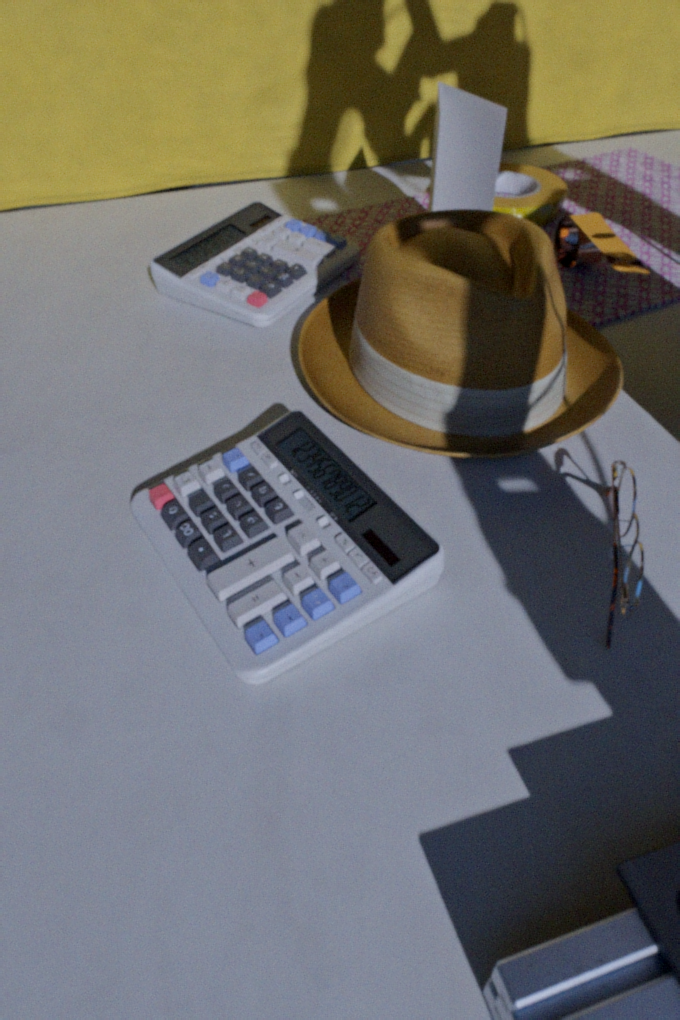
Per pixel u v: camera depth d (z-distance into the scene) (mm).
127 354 660
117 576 472
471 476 540
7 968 314
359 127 954
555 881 339
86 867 344
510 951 318
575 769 378
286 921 327
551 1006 275
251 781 373
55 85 823
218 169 945
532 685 413
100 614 450
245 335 683
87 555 485
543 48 965
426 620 446
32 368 644
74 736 392
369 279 572
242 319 690
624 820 359
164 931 324
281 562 448
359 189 936
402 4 877
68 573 474
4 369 643
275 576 446
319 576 441
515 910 330
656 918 285
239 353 661
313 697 408
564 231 767
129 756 383
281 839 353
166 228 853
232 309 687
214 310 706
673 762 380
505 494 526
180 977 311
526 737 390
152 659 426
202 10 824
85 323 699
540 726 395
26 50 795
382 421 586
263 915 329
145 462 553
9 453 561
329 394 607
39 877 340
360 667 422
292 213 882
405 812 362
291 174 969
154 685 414
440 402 558
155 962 316
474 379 540
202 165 937
